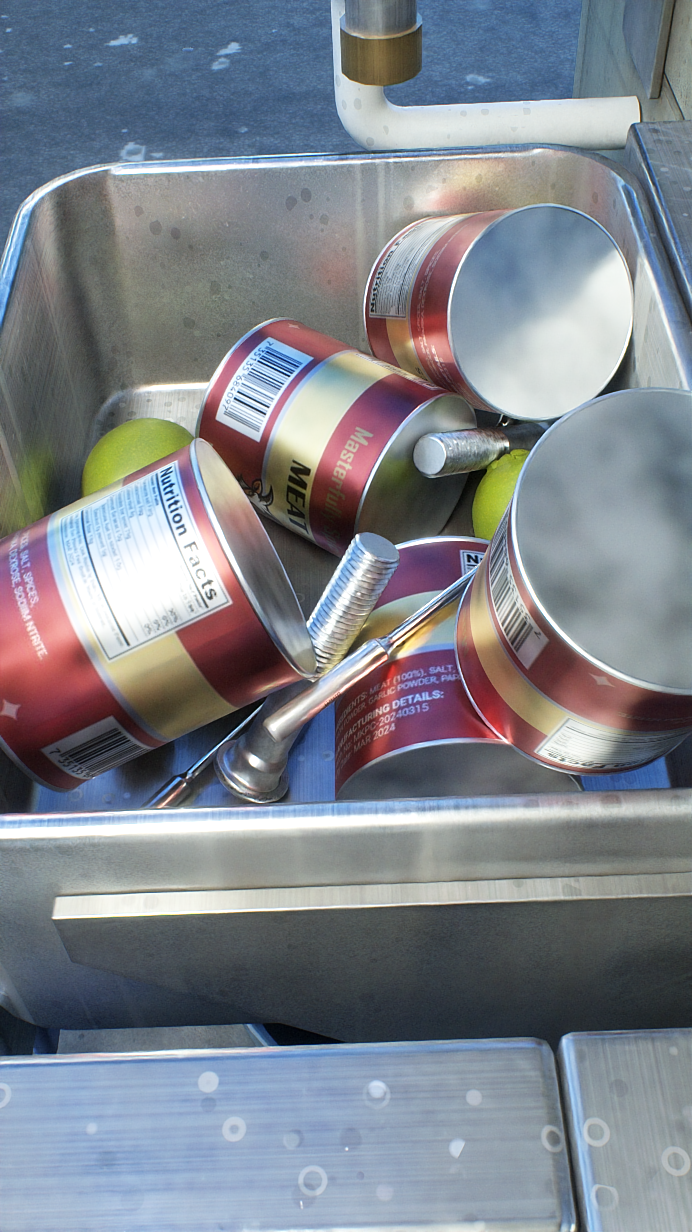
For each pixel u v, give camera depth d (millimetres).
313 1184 273
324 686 438
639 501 345
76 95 2532
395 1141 278
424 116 820
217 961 390
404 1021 429
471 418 578
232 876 367
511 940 383
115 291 648
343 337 676
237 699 420
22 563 408
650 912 371
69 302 629
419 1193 271
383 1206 269
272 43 2660
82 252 623
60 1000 430
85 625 395
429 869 366
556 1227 266
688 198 557
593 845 358
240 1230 267
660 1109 281
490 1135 278
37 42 2706
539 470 346
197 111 2466
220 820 351
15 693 399
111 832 351
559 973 402
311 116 2435
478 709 422
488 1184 272
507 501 551
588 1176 273
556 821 350
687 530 343
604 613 332
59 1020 444
